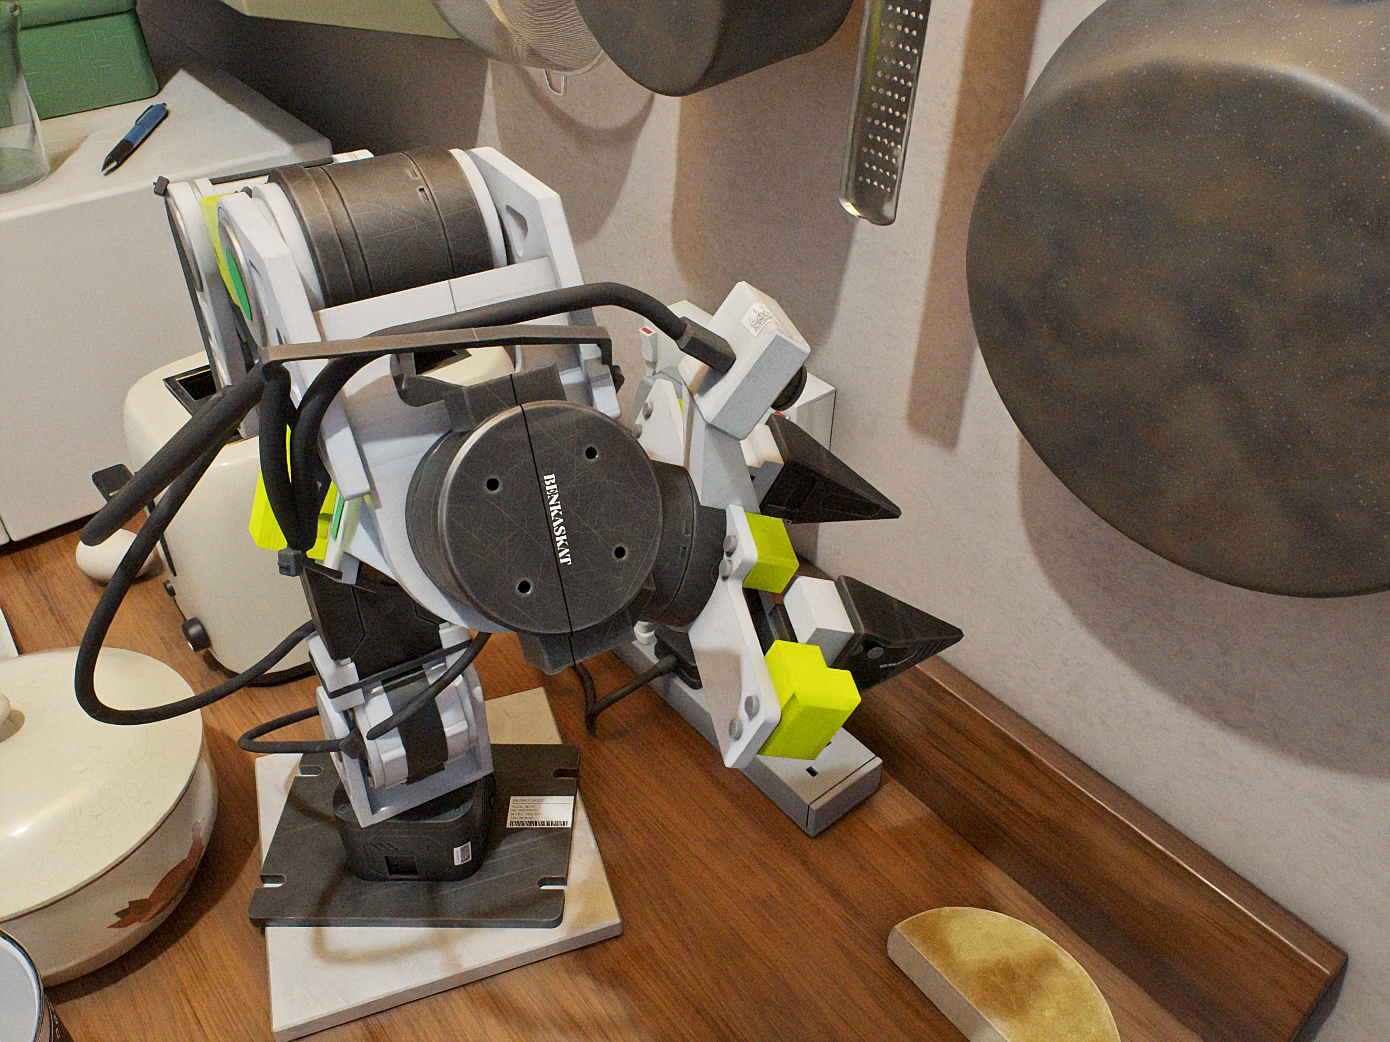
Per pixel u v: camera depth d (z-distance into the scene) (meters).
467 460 0.265
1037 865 0.686
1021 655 0.652
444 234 0.326
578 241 0.847
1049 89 0.397
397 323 0.301
